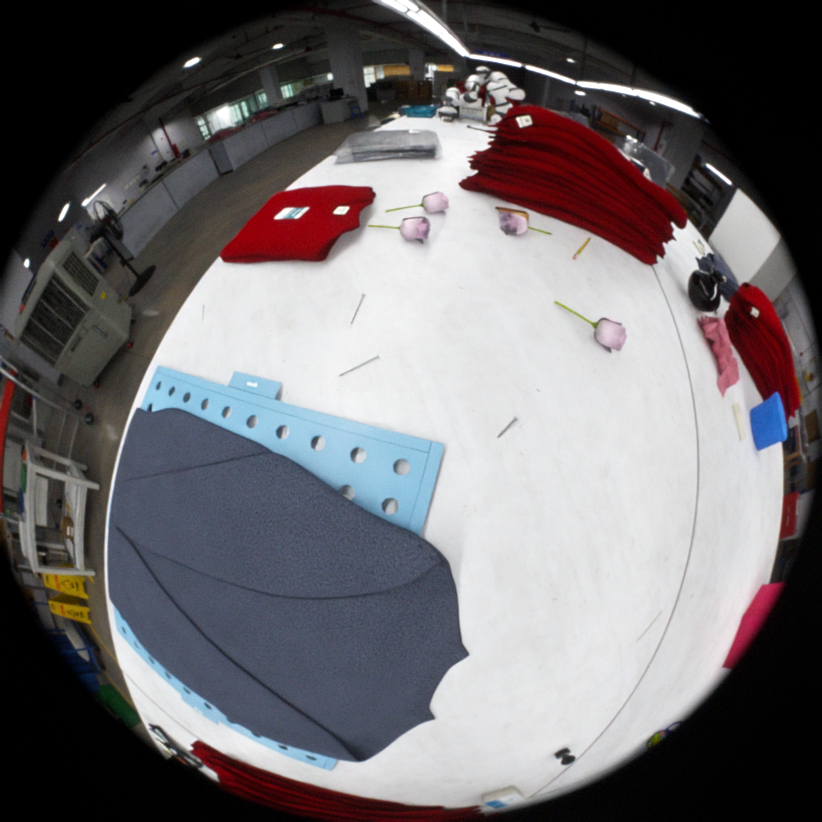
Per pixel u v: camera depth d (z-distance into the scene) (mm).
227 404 373
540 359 389
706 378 364
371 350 403
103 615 753
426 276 452
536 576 285
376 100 6620
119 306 1425
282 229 481
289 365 402
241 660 227
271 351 414
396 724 198
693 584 217
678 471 307
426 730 194
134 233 2149
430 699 220
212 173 2993
